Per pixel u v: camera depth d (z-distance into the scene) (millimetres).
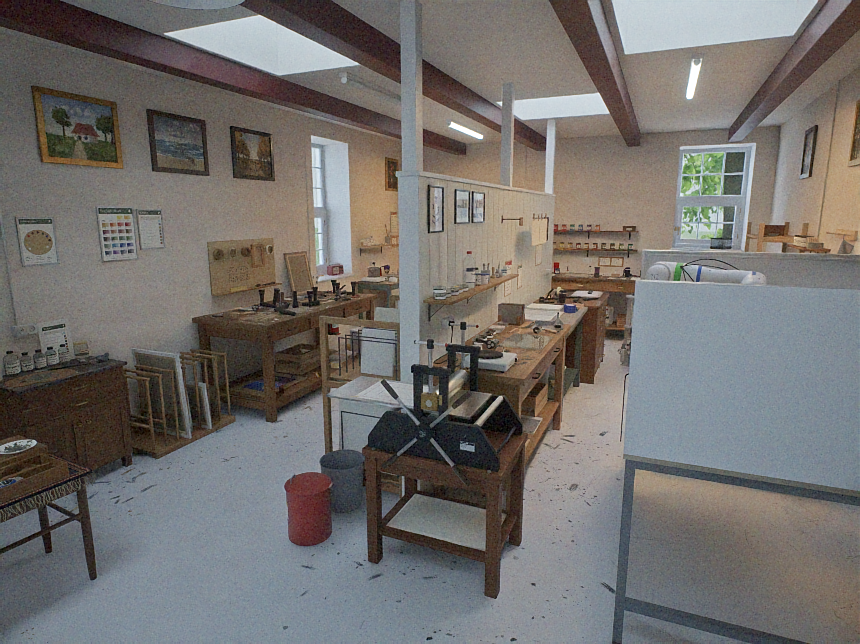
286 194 5834
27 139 3443
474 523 2790
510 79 4430
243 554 2840
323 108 4938
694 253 3448
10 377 3361
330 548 2889
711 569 2711
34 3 2667
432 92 4144
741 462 1901
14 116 3365
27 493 2327
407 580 2635
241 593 2548
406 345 3126
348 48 3041
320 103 4891
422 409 2523
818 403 1778
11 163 3369
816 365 1761
